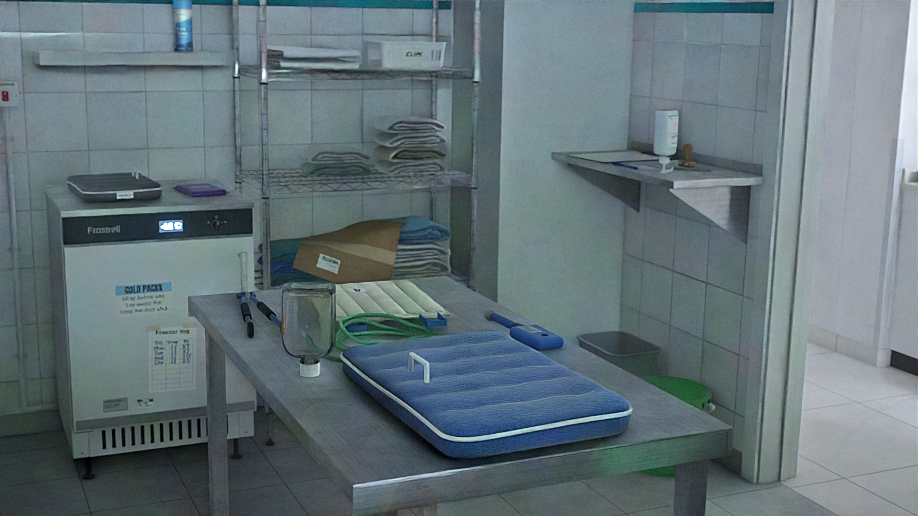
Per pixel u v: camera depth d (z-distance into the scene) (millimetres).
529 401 1706
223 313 2351
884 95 4962
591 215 4374
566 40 4189
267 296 2498
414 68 4130
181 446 4035
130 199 3656
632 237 4377
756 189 3687
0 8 3827
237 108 4170
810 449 4106
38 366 4099
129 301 3589
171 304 3643
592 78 4262
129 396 3647
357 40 4335
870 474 3888
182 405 3721
